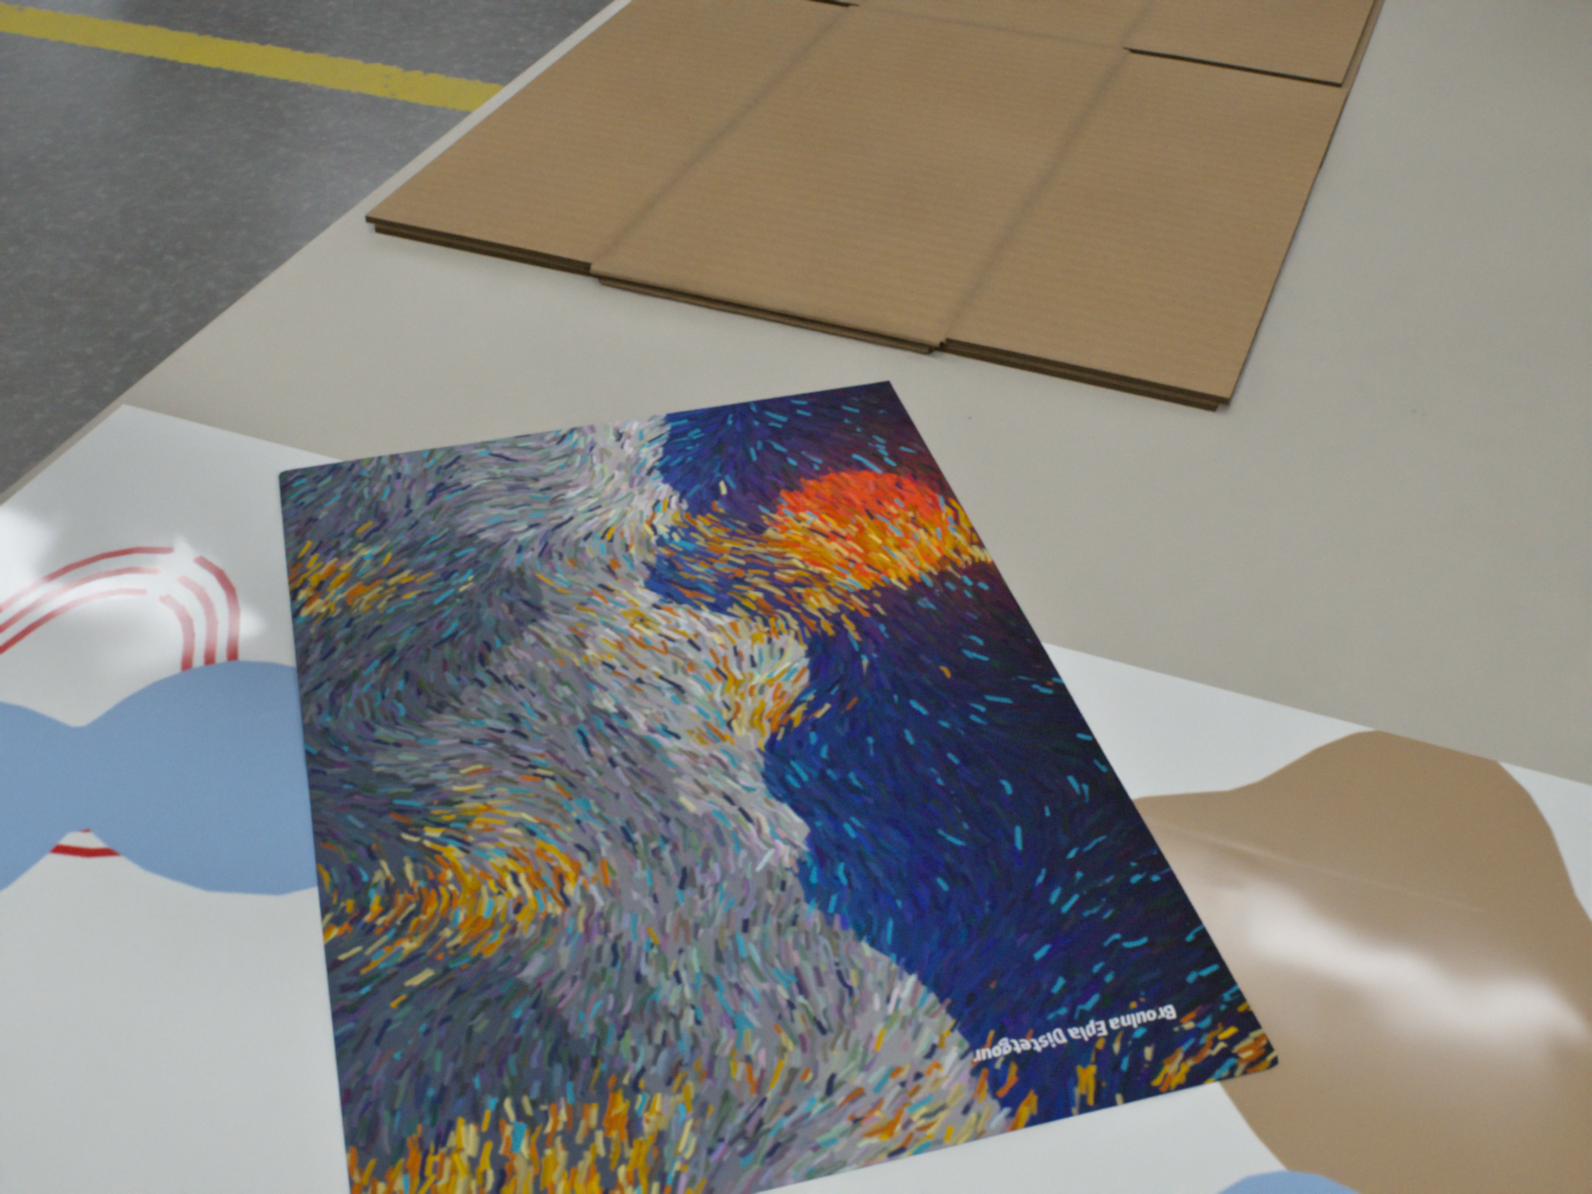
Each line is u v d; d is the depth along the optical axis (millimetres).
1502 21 894
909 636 529
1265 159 755
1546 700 510
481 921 446
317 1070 413
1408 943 441
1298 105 796
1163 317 655
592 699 508
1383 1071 413
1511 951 439
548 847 465
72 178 2457
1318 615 538
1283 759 491
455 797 479
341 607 539
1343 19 874
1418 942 442
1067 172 744
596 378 637
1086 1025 422
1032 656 522
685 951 439
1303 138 770
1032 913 449
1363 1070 413
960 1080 411
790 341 656
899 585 547
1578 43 874
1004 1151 397
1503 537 568
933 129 775
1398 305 677
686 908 450
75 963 436
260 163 2486
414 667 518
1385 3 910
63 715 504
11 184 2445
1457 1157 395
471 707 506
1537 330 664
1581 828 471
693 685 513
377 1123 401
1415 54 860
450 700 508
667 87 808
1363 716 505
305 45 2802
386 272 695
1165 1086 409
